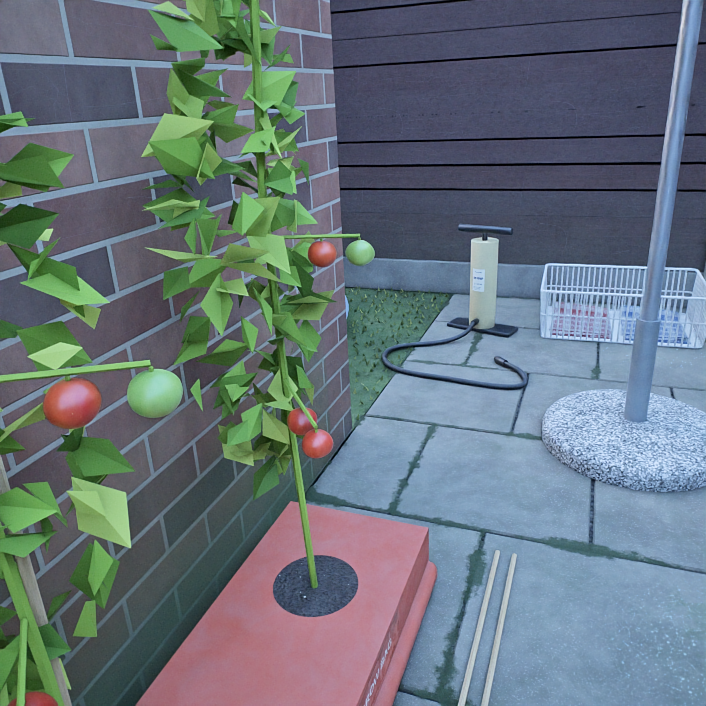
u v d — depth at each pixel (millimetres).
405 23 2711
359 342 2539
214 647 984
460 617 1184
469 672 1060
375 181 3016
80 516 636
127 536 642
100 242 843
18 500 507
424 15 2673
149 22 893
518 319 2696
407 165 2933
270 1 1199
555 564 1304
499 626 1148
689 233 2625
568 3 2476
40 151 531
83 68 788
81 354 624
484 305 2520
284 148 906
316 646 976
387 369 2277
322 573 1125
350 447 1777
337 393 1729
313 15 1376
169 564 1061
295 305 1061
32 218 543
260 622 1026
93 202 825
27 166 508
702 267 2655
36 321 757
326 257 906
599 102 2564
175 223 757
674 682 1036
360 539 1207
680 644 1105
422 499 1534
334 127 1540
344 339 1740
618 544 1352
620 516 1439
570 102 2601
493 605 1209
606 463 1553
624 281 2778
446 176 2889
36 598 576
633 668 1065
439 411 1953
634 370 1640
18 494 505
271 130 805
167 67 938
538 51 2573
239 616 1040
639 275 2654
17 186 551
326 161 1514
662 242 1508
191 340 854
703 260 2644
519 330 2575
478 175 2837
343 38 2824
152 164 927
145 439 971
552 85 2601
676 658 1079
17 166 502
